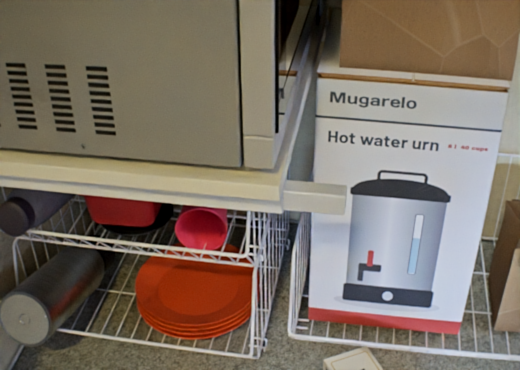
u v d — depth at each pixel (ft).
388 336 3.709
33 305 3.168
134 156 2.315
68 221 4.199
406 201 3.214
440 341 3.667
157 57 2.094
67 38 2.109
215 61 2.069
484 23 2.749
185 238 3.289
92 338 3.713
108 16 2.044
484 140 2.971
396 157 3.094
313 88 4.022
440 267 3.396
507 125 3.932
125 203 3.154
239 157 2.248
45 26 2.098
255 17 1.970
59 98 2.236
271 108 2.126
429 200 3.189
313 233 3.414
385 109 2.974
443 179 3.114
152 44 2.072
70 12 2.057
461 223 3.230
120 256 4.289
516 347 3.608
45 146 2.358
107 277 4.127
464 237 3.272
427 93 2.898
